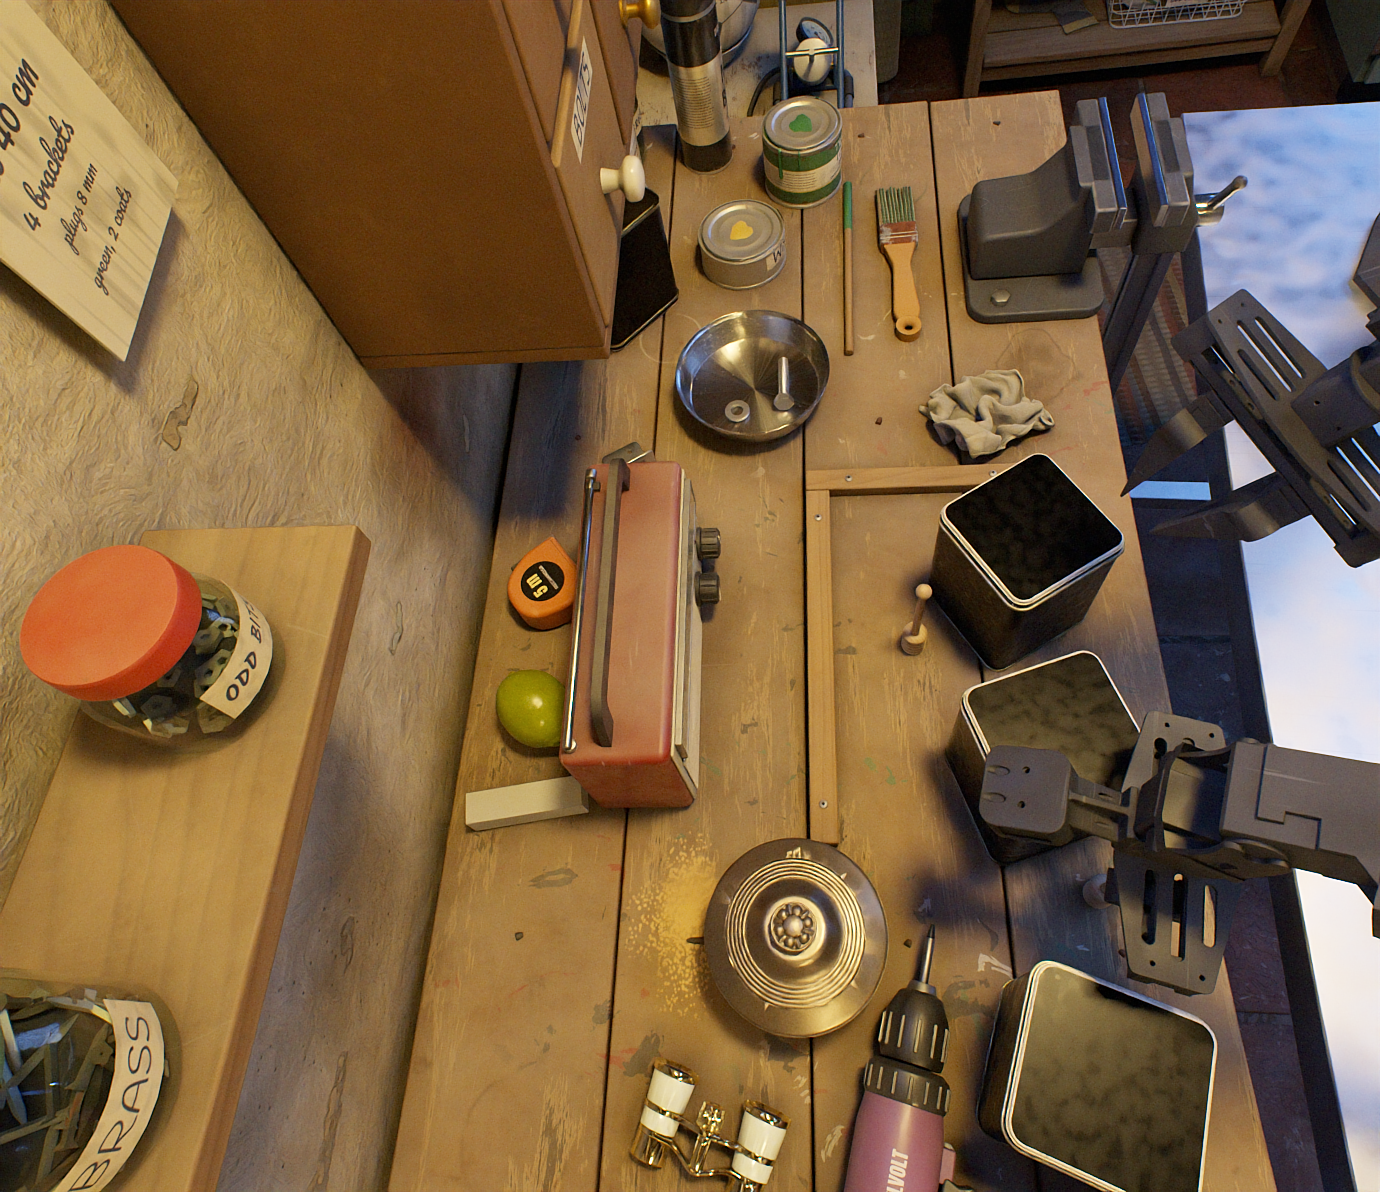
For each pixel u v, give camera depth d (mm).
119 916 375
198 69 495
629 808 797
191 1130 339
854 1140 644
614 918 759
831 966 656
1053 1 2324
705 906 754
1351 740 762
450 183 548
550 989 741
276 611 429
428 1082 722
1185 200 860
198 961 364
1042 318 969
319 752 410
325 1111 636
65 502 430
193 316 517
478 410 927
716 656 849
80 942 372
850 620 850
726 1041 711
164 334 495
